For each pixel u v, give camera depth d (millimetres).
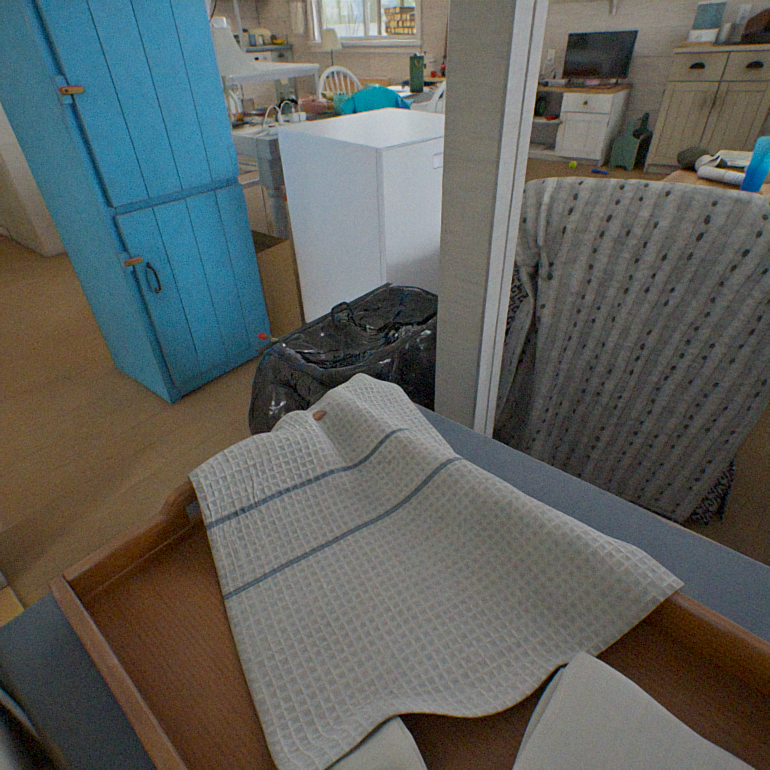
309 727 340
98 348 2317
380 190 1662
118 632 403
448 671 367
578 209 1120
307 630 396
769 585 428
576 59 4530
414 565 439
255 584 430
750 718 342
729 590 425
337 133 1805
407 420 611
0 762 305
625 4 4339
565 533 410
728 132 3943
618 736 309
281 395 989
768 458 1618
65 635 413
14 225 3398
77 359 2245
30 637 414
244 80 3501
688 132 4079
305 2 6293
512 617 399
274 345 1027
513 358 1304
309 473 498
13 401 2005
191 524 471
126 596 427
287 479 490
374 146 1602
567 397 1338
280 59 6662
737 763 300
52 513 1534
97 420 1890
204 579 437
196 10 1521
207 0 3882
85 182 1492
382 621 400
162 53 1489
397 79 5972
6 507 1562
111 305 1849
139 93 1478
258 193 4358
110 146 1467
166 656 386
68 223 1730
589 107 4473
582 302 1188
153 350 1811
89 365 2201
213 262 1851
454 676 364
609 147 4677
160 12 1452
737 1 3924
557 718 317
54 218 1791
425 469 483
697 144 4077
